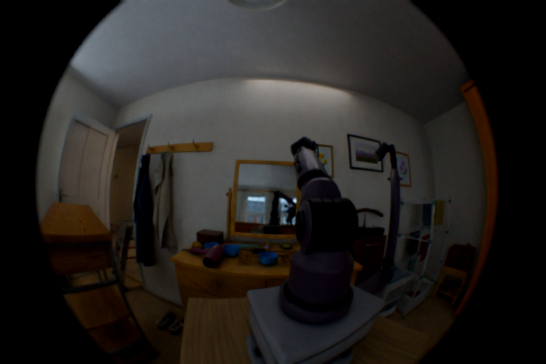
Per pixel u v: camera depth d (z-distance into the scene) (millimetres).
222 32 648
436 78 376
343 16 397
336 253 162
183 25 477
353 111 1173
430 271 843
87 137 676
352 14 346
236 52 884
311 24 555
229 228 970
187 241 1059
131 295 753
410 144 1151
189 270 595
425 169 1123
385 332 137
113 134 1157
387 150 440
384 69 740
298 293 163
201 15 436
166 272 1023
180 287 583
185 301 573
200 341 174
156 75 933
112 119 1162
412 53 365
